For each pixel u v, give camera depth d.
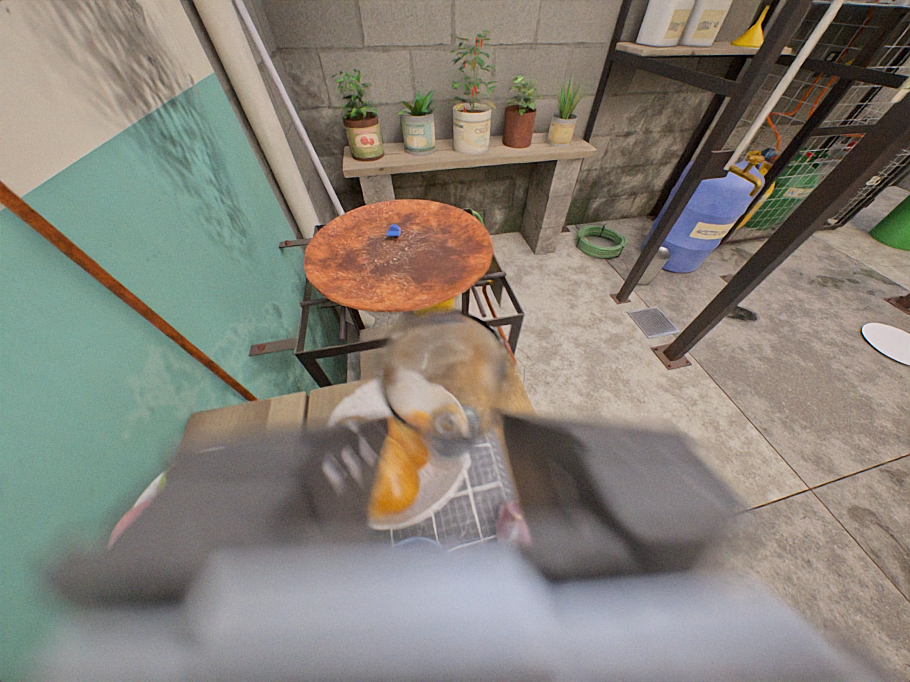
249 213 0.712
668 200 1.738
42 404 0.266
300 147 1.266
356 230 0.799
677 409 1.267
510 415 0.125
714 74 1.643
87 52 0.367
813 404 1.289
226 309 0.559
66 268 0.304
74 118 0.338
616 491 0.052
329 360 1.132
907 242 2.032
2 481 0.232
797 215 0.872
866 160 0.725
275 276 0.794
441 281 0.669
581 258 1.956
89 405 0.303
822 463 1.128
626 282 1.601
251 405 0.430
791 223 0.889
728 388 1.336
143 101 0.443
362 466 0.098
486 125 1.358
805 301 1.715
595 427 0.068
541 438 0.085
